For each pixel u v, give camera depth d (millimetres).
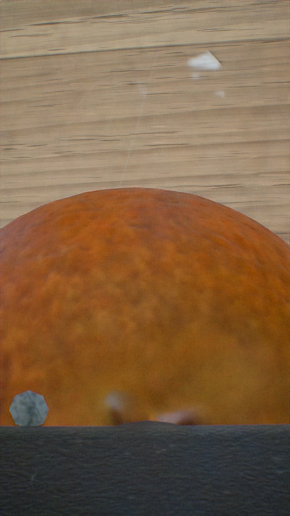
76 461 62
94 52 255
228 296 141
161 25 249
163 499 58
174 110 252
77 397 134
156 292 139
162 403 135
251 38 243
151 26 249
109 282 140
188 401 136
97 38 254
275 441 64
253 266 147
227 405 137
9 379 137
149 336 136
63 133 262
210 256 145
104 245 146
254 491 59
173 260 143
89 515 56
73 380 135
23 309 142
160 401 135
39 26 258
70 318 138
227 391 137
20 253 150
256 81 245
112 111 257
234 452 63
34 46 259
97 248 146
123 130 257
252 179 251
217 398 136
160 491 59
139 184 259
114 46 253
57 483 60
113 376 134
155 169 257
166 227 149
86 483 60
